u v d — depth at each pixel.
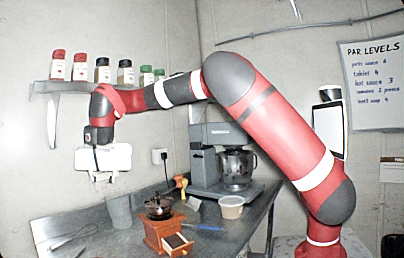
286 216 1.267
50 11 0.584
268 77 1.325
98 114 0.551
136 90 0.685
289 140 0.332
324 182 0.313
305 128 0.335
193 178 1.217
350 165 0.995
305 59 1.158
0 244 0.415
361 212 0.916
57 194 0.634
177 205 1.016
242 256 1.139
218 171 1.082
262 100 0.347
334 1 0.945
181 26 1.428
